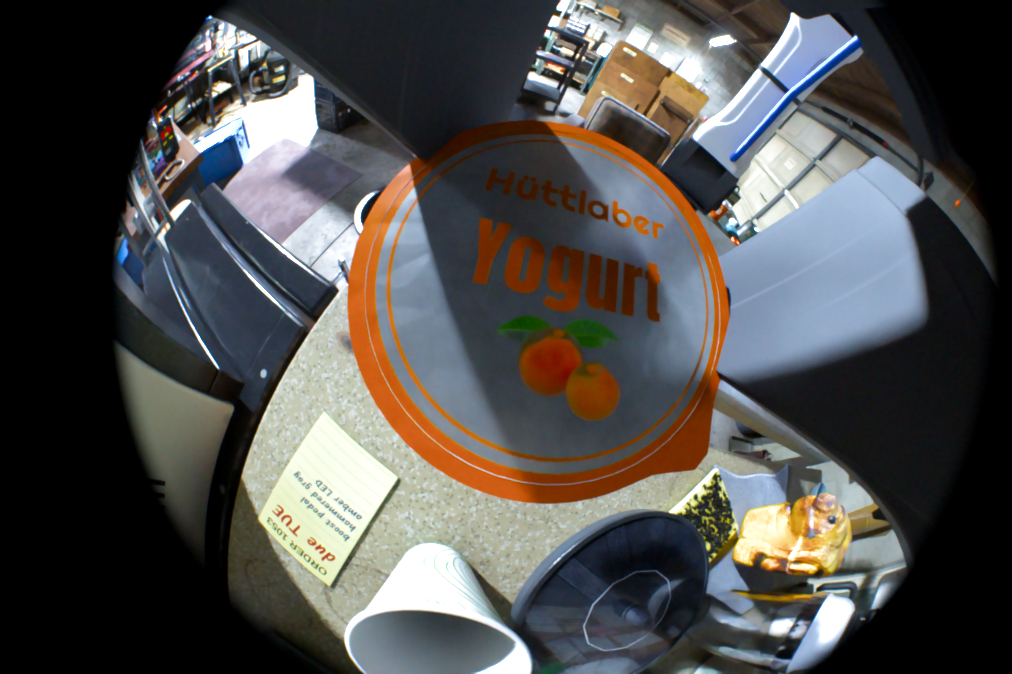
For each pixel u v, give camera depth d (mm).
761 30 1430
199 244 132
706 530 184
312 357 149
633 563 107
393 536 114
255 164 917
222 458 79
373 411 155
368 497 121
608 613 83
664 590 98
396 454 148
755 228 1188
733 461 257
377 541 106
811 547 99
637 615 77
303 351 147
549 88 2914
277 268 206
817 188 1595
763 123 145
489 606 65
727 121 175
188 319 77
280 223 906
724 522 193
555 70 3703
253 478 75
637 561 109
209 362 79
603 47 3459
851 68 621
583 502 180
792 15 59
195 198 435
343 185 1195
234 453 93
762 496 243
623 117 1246
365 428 146
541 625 71
